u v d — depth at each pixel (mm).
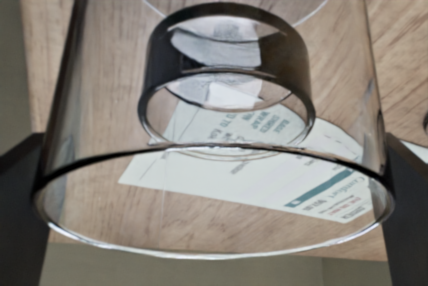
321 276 1048
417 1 167
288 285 1002
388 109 236
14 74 931
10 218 87
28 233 95
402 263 104
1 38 951
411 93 223
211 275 934
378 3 167
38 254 100
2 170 86
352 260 947
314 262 1055
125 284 857
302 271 1031
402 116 243
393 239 109
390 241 111
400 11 171
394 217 108
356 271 928
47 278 809
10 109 899
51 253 827
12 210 88
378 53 193
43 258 102
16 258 90
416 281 96
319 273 1049
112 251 871
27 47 182
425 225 91
